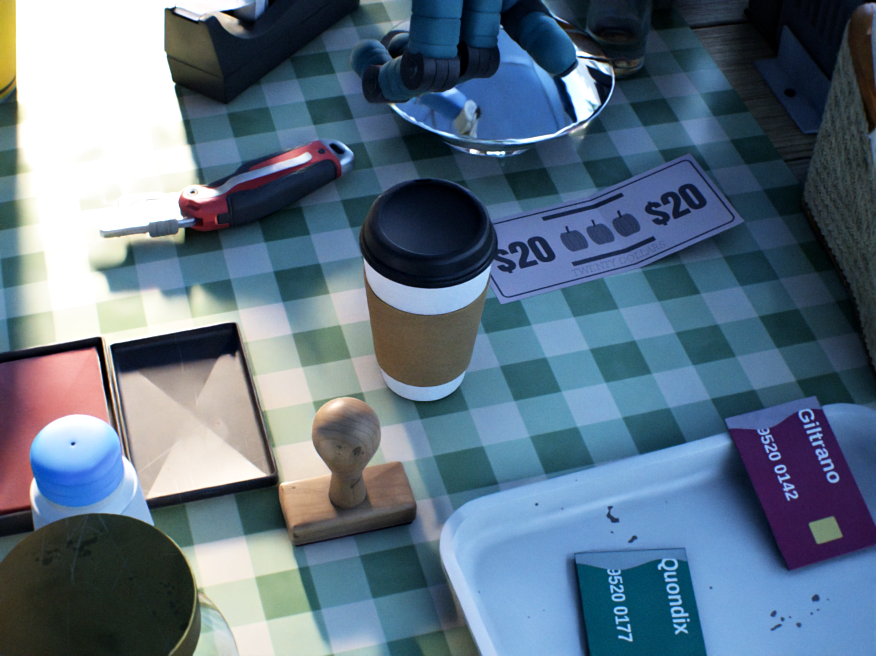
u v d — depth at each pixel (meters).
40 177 0.887
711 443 0.728
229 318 0.807
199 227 0.848
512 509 0.704
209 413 0.756
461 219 0.709
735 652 0.665
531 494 0.703
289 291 0.823
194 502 0.719
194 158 0.902
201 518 0.712
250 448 0.740
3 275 0.826
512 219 0.869
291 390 0.772
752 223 0.874
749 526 0.716
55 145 0.909
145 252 0.842
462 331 0.727
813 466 0.724
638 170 0.905
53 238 0.849
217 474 0.728
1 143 0.909
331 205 0.874
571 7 1.030
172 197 0.855
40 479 0.594
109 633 0.467
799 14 0.954
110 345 0.779
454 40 0.532
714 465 0.735
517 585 0.689
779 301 0.828
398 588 0.687
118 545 0.492
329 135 0.920
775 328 0.813
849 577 0.695
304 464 0.738
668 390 0.779
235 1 0.937
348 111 0.938
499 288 0.829
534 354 0.794
